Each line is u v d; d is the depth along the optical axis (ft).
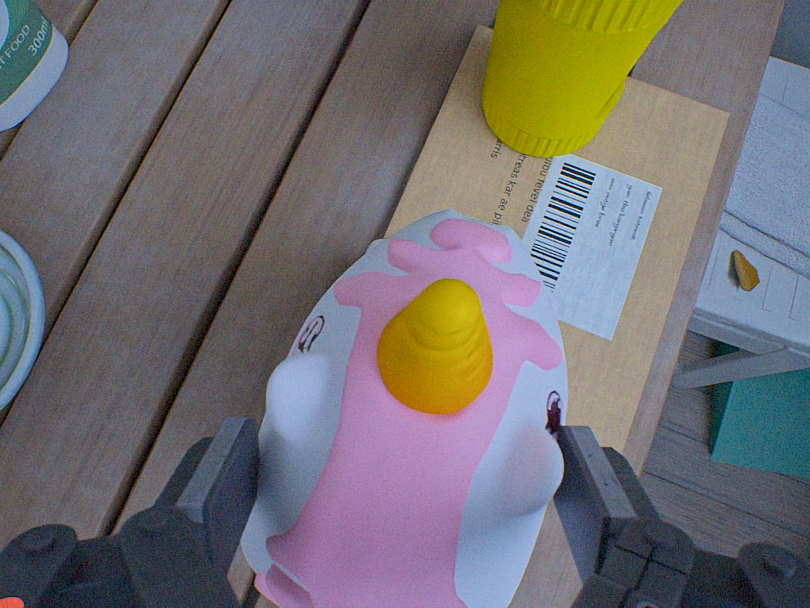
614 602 0.285
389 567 0.415
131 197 0.922
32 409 0.853
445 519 0.411
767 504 2.955
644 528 0.360
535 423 0.449
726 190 0.904
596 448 0.449
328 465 0.423
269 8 0.993
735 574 0.337
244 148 0.936
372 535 0.413
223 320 0.876
